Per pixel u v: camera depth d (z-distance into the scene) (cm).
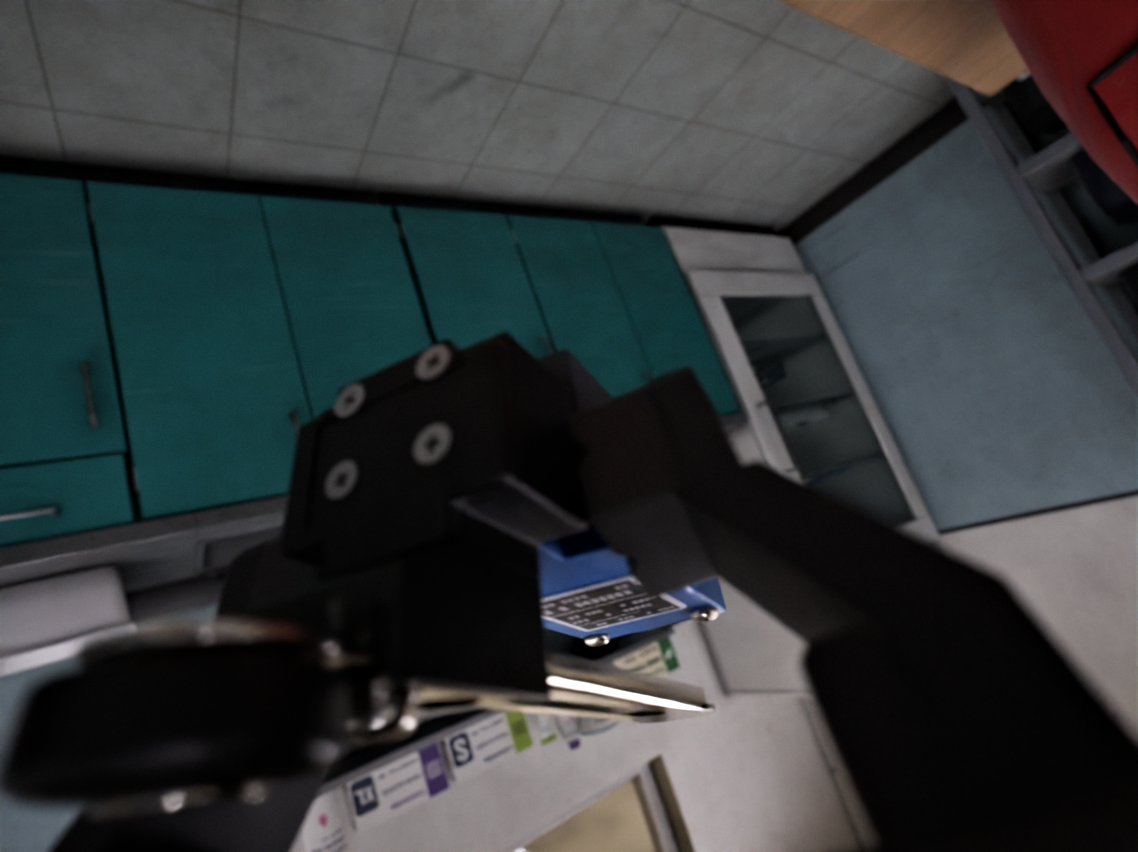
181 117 126.9
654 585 6.4
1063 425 200.9
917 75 193.0
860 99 195.9
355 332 140.3
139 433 110.5
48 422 104.2
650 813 206.9
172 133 129.9
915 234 229.3
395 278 151.4
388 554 5.5
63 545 98.5
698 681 225.1
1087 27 31.3
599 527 5.6
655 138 183.0
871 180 239.4
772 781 224.7
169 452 111.7
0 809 126.4
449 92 142.3
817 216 259.9
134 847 5.2
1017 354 208.4
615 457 5.9
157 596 151.4
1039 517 210.1
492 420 5.6
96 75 113.4
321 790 134.9
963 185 214.2
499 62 138.5
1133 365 159.5
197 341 121.7
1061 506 204.4
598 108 163.0
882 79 189.3
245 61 119.5
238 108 129.0
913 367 236.8
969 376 221.3
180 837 5.5
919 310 232.0
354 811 137.8
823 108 194.4
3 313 107.0
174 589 153.7
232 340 125.3
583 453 6.3
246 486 116.2
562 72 147.1
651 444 5.8
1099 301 163.8
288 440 123.4
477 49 133.3
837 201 251.8
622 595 9.0
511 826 173.9
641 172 197.9
